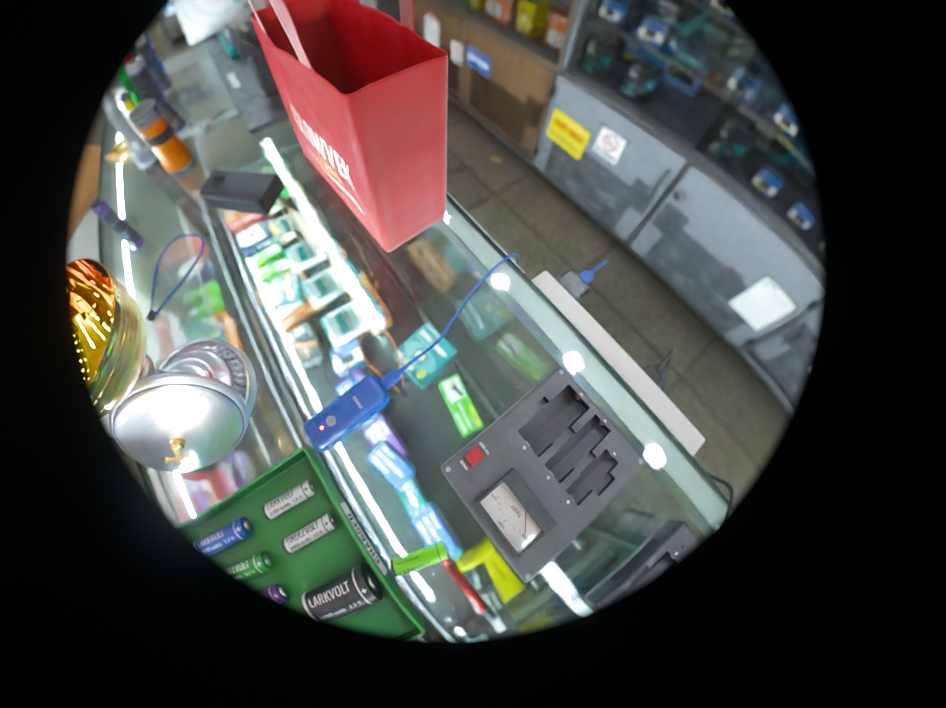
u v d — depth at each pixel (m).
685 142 1.070
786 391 1.104
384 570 0.246
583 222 1.657
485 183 1.788
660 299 1.436
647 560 0.230
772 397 1.187
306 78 0.289
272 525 0.267
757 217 0.942
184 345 0.343
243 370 0.330
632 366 0.361
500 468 0.273
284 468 0.291
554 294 0.407
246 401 0.315
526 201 1.724
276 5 0.219
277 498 0.271
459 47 1.795
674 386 1.235
